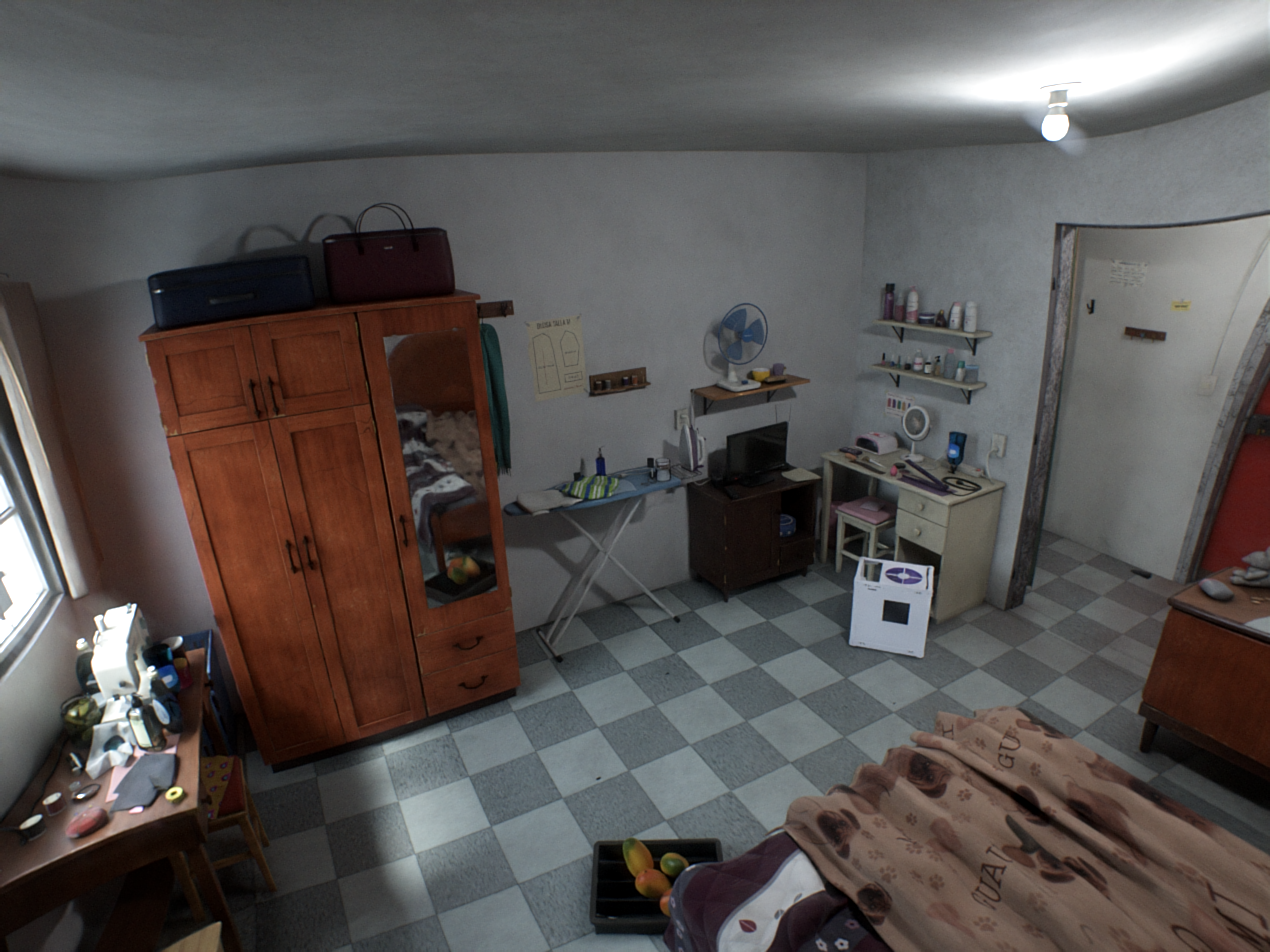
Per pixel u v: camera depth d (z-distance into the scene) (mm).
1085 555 4265
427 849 2494
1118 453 4060
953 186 3525
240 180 2647
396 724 3032
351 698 2907
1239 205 2470
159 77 1111
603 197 3357
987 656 3392
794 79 1636
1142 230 3659
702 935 1714
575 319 3470
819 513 4674
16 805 1794
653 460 3770
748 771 2796
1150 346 3749
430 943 2108
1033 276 3231
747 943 1591
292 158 2545
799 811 1942
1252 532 3590
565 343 3482
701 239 3665
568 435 3640
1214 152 2504
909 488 3624
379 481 2691
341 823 2613
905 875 1615
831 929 1601
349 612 2796
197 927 2162
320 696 2833
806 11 1029
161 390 2256
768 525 3969
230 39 944
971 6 984
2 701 1833
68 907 2025
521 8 968
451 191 3036
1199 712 2427
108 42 957
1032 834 1788
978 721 2210
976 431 3726
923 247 3791
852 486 4670
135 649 2102
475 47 1182
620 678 3413
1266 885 1693
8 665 1924
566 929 2160
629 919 2102
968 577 3701
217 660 3046
